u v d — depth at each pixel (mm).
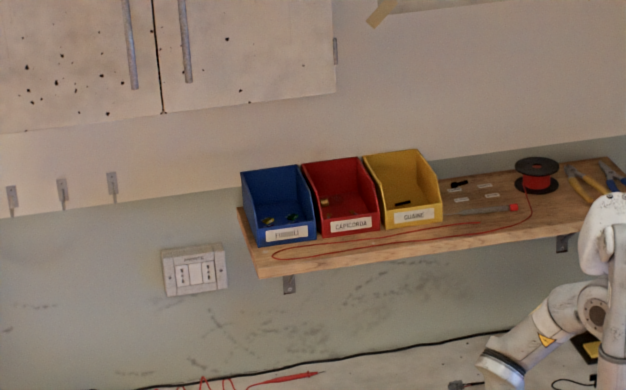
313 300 2546
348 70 2363
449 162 2486
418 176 2448
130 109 2025
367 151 2438
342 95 2380
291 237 2275
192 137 2349
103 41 1970
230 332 2534
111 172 2341
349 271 2537
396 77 2389
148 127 2323
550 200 2388
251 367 2578
